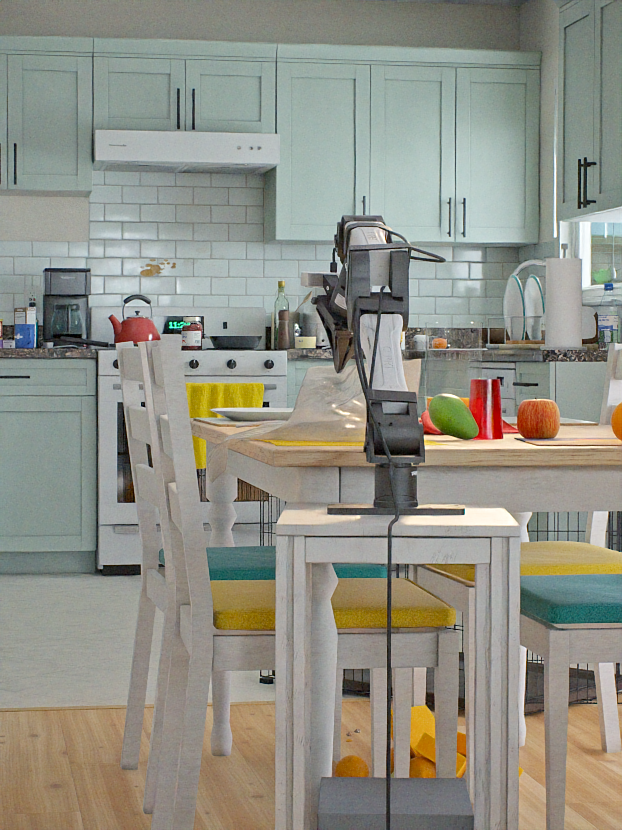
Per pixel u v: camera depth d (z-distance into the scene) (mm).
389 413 2855
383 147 8149
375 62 8131
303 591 2639
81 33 8249
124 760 4150
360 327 2975
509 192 8255
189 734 3161
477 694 2975
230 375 7734
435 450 3023
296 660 2643
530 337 6917
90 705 4902
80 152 7936
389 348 2923
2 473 7666
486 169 8235
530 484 3128
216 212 8369
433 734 4161
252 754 4314
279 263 8423
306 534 2637
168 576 3746
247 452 3264
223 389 7655
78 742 4440
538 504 3132
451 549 2634
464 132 8205
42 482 7694
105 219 8289
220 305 8385
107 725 4643
